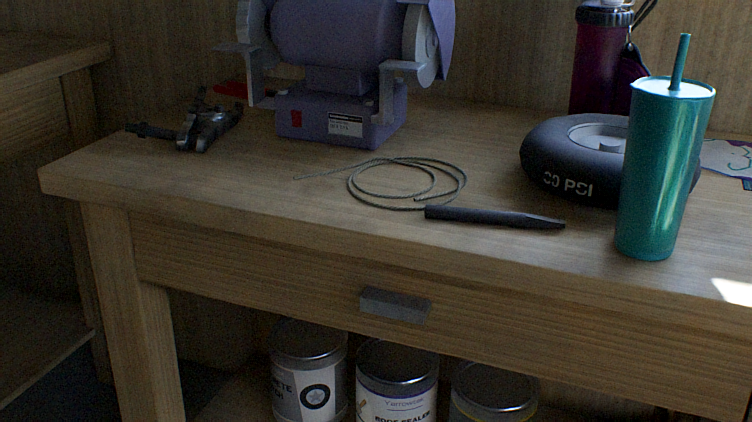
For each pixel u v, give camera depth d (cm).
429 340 97.6
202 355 197.0
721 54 119.3
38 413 180.4
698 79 122.2
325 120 113.9
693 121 74.9
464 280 91.6
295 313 104.5
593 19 108.9
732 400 84.9
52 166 106.8
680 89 77.2
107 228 111.2
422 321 93.1
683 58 75.5
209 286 108.6
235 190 99.8
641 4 120.6
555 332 89.9
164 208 99.6
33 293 197.2
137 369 122.8
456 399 134.6
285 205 95.7
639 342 86.2
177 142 110.0
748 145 117.4
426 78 111.7
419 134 120.9
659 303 78.6
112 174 104.3
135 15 158.8
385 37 107.3
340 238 90.8
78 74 156.4
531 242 87.2
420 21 104.0
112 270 114.8
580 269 81.6
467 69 136.3
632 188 80.6
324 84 115.9
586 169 91.2
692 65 121.7
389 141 117.8
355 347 175.5
